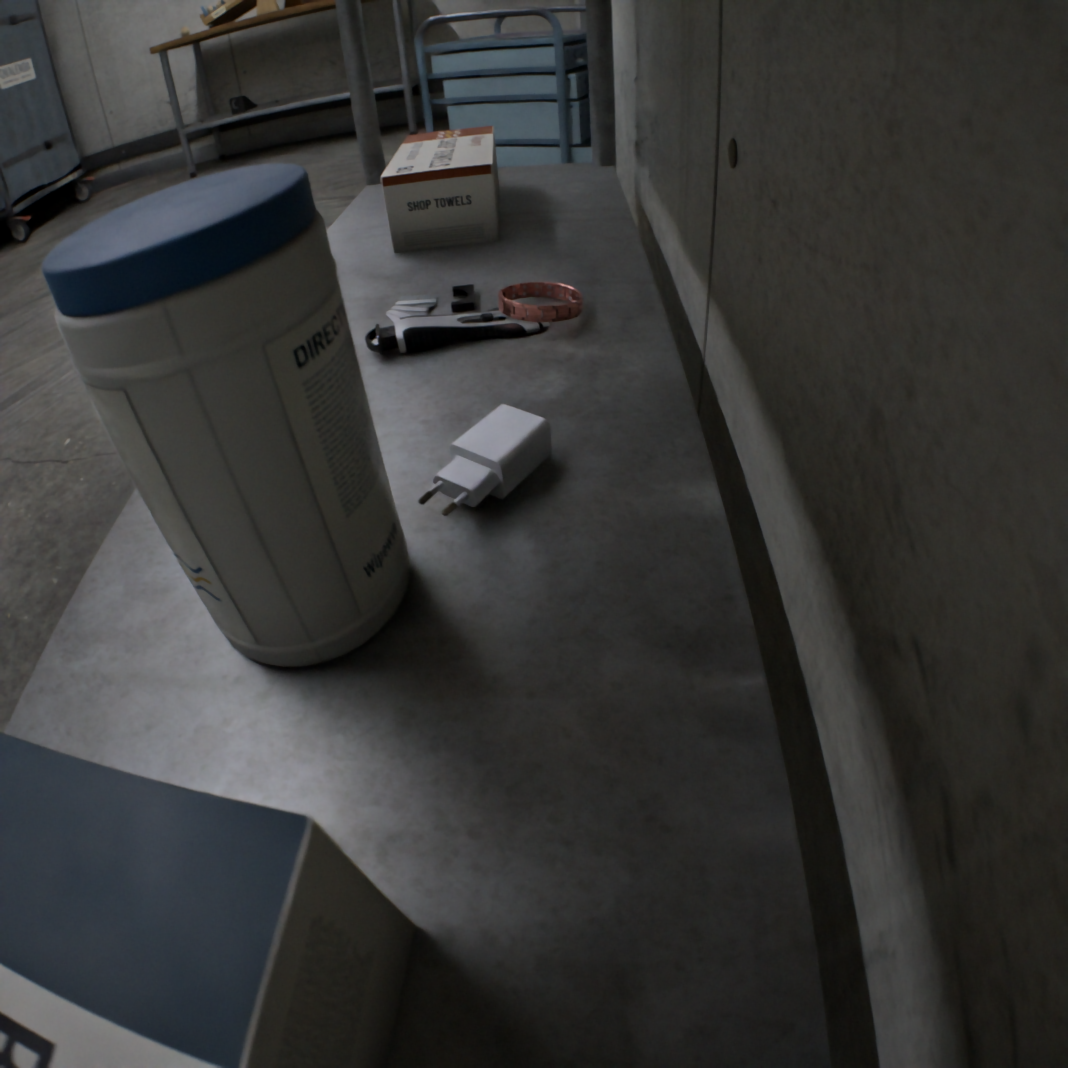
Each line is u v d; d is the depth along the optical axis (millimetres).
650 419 431
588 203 786
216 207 186
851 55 206
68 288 171
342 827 246
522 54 1520
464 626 318
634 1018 187
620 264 627
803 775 329
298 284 206
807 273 299
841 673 282
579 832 241
